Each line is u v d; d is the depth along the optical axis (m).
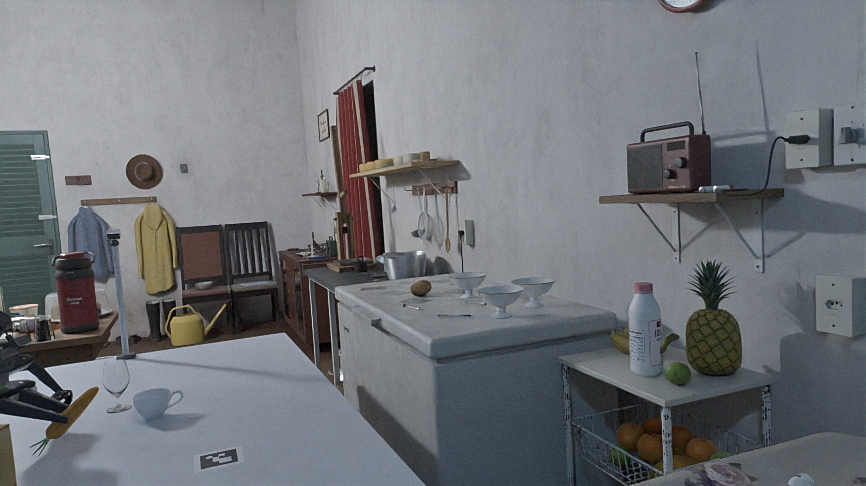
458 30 2.879
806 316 1.359
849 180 1.247
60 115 5.948
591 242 2.056
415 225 3.671
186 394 1.757
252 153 6.614
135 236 6.173
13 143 5.824
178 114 6.325
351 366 2.478
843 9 1.233
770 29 1.381
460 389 1.611
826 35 1.267
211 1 6.386
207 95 6.418
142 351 5.684
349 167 4.640
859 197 1.232
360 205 4.453
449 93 3.037
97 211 6.104
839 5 1.239
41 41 5.862
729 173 1.513
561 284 2.248
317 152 6.227
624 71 1.834
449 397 1.601
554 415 1.726
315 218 6.645
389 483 1.137
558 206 2.221
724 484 0.986
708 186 1.370
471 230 2.915
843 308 1.241
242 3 6.498
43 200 5.934
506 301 1.760
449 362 1.609
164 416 1.584
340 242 3.959
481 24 2.658
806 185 1.332
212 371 1.982
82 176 6.031
